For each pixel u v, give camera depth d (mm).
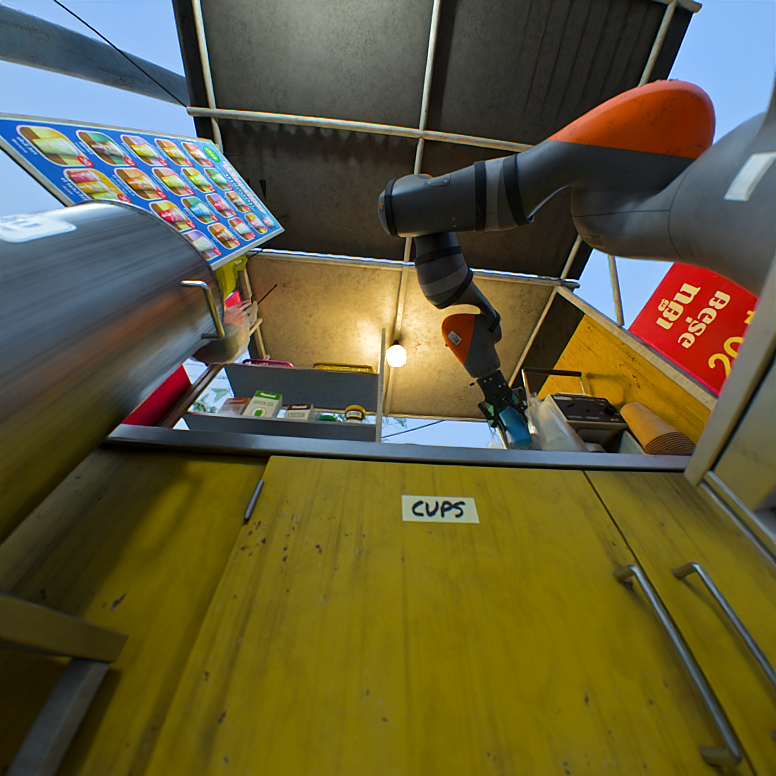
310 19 833
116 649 216
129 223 336
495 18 831
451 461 427
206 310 414
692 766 192
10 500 190
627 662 249
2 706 191
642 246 344
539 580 304
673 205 276
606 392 990
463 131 1006
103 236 297
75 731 190
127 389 290
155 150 645
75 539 301
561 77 909
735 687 232
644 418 597
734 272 235
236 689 216
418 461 425
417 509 361
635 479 428
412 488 385
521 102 954
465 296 660
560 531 352
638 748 202
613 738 207
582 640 262
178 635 248
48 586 262
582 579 308
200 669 223
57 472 230
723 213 225
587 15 825
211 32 844
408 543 326
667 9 789
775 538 173
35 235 246
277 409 1049
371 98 946
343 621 261
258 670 227
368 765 190
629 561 327
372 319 1463
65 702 179
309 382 1174
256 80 916
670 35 838
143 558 296
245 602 265
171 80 1553
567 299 1235
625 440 842
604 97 940
